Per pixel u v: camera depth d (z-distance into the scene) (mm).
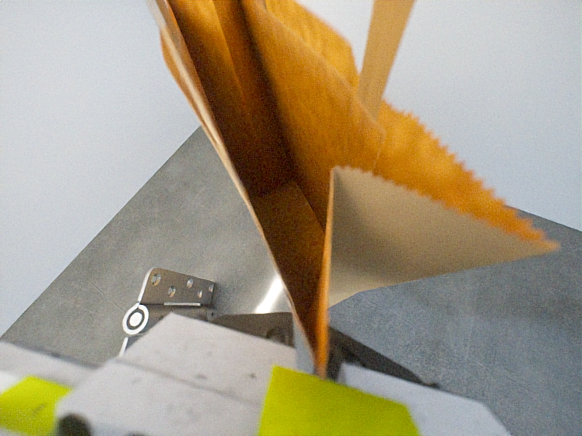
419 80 248
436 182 60
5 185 258
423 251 69
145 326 174
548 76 193
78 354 298
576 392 232
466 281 288
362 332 275
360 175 54
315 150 164
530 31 177
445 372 250
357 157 100
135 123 354
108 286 335
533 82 201
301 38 101
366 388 56
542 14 167
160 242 358
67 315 322
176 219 374
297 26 99
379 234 75
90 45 270
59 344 306
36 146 266
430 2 192
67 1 239
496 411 232
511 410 231
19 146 254
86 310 322
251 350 59
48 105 261
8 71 225
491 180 306
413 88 258
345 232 90
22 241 293
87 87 284
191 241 353
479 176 311
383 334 272
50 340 309
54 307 329
